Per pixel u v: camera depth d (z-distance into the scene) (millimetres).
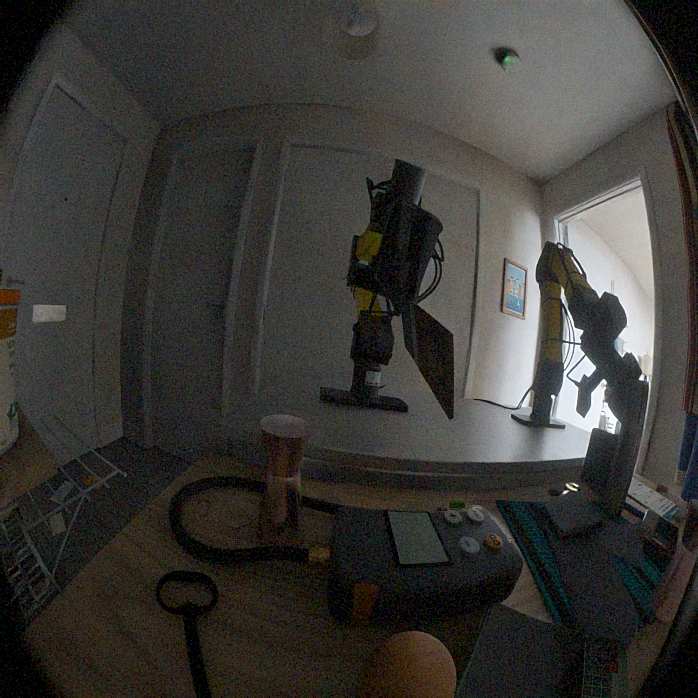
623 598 57
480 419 518
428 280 1433
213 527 159
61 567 280
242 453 283
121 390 1406
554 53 421
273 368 1441
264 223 1370
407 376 1472
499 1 357
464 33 605
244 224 1349
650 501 145
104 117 623
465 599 109
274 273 1399
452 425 446
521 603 112
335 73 1045
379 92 1153
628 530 117
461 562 118
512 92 800
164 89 890
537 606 104
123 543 98
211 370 1483
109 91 556
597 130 604
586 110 559
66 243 670
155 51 564
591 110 531
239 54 838
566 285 407
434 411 535
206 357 1475
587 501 220
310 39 807
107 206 971
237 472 243
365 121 1334
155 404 1484
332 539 144
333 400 472
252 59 896
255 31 709
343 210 1384
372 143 1350
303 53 899
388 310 507
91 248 915
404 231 285
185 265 1420
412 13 594
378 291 405
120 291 1308
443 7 513
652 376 494
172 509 146
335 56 921
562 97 613
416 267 299
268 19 651
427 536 141
